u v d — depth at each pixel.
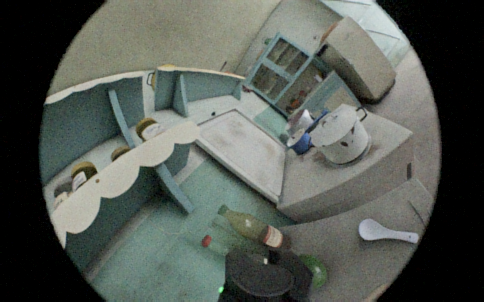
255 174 0.465
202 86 0.595
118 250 0.094
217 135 0.504
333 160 0.273
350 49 0.506
